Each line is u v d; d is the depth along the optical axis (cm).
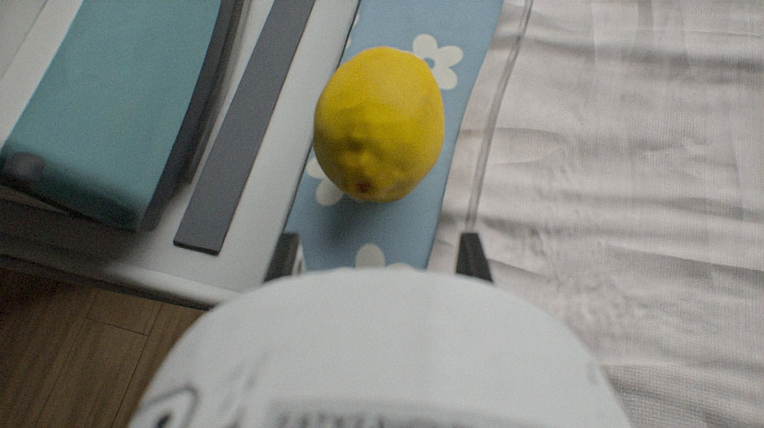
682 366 14.4
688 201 16.9
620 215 16.9
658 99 18.7
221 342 5.3
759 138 17.6
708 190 17.0
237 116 21.8
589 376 5.3
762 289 15.5
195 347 5.6
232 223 20.0
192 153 20.3
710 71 19.0
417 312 5.2
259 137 21.3
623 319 15.3
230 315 5.8
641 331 15.1
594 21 20.4
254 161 21.1
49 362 104.4
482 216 17.3
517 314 5.6
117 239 20.2
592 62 19.5
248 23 24.3
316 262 17.3
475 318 5.2
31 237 20.5
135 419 5.3
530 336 5.3
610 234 16.7
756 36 19.4
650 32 19.9
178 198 20.7
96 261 19.7
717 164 17.4
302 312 5.3
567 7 20.8
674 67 19.2
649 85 18.9
